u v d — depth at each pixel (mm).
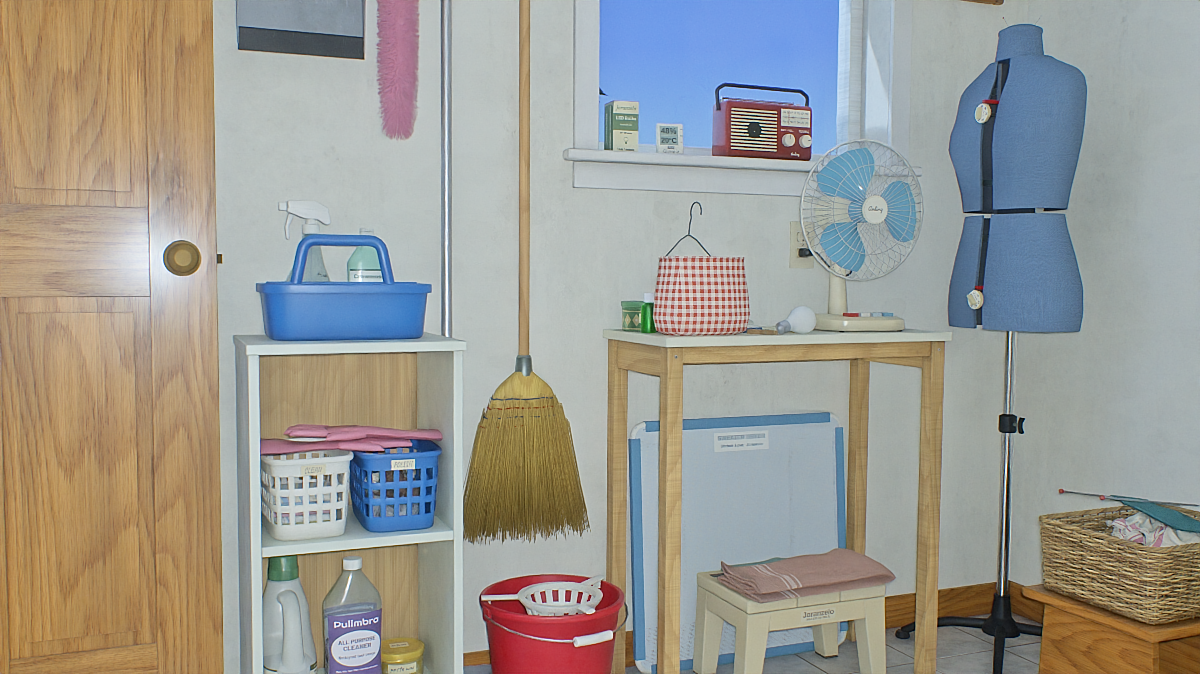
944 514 2871
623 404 2423
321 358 2199
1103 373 2666
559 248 2403
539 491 2338
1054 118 2410
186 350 1966
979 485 2911
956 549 2894
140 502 1956
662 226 2497
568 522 2382
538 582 2323
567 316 2420
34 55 1843
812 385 2684
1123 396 2612
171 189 1939
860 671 2454
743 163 2523
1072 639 2262
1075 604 2215
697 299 2188
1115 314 2629
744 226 2580
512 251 2361
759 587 2265
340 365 2215
